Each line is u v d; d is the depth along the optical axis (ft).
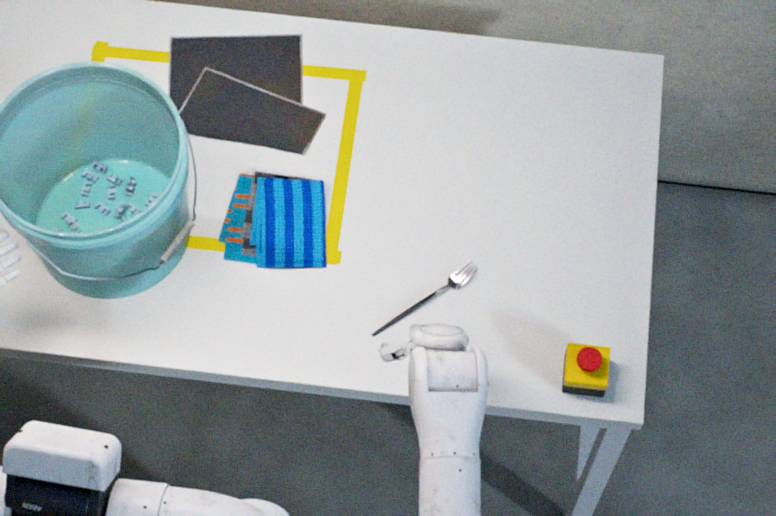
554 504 10.174
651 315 10.779
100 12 8.862
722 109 10.243
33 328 7.988
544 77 8.683
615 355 7.938
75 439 5.830
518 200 8.335
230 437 10.368
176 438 10.363
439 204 8.322
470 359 6.418
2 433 10.372
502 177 8.397
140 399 10.484
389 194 8.347
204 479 10.237
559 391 7.849
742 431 10.405
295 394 10.506
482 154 8.460
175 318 8.017
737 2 9.131
